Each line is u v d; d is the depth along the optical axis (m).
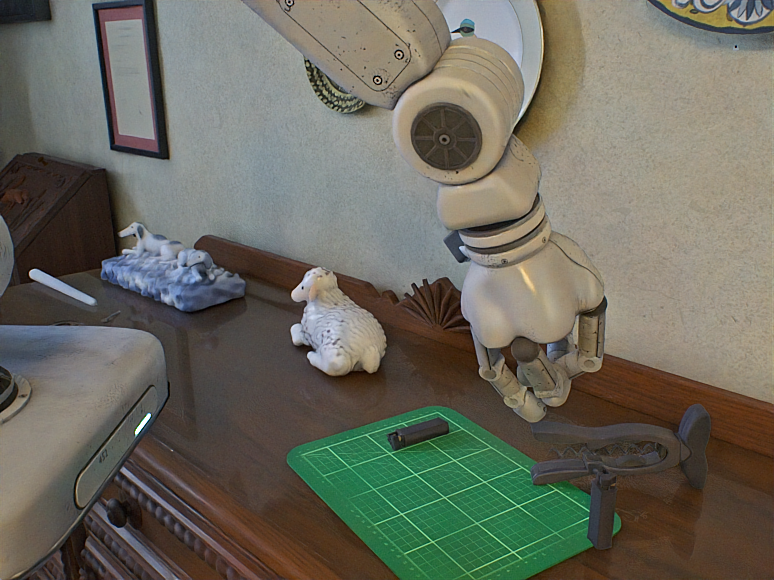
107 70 1.794
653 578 0.632
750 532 0.690
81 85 1.940
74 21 1.885
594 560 0.655
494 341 0.517
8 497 0.444
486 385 0.995
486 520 0.698
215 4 1.433
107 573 1.056
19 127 2.328
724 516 0.713
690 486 0.762
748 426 0.821
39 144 2.240
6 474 0.458
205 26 1.474
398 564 0.640
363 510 0.716
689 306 0.885
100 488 0.539
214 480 0.784
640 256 0.916
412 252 1.200
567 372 0.565
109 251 1.947
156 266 1.384
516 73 0.465
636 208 0.905
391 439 0.821
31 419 0.519
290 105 1.339
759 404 0.810
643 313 0.930
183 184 1.677
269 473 0.795
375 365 1.005
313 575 0.641
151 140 1.717
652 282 0.912
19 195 1.939
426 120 0.437
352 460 0.803
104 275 1.448
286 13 0.430
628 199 0.910
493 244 0.487
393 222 1.216
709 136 0.824
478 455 0.809
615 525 0.689
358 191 1.260
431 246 1.167
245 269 1.488
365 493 0.743
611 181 0.921
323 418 0.912
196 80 1.542
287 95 1.338
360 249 1.290
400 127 0.448
